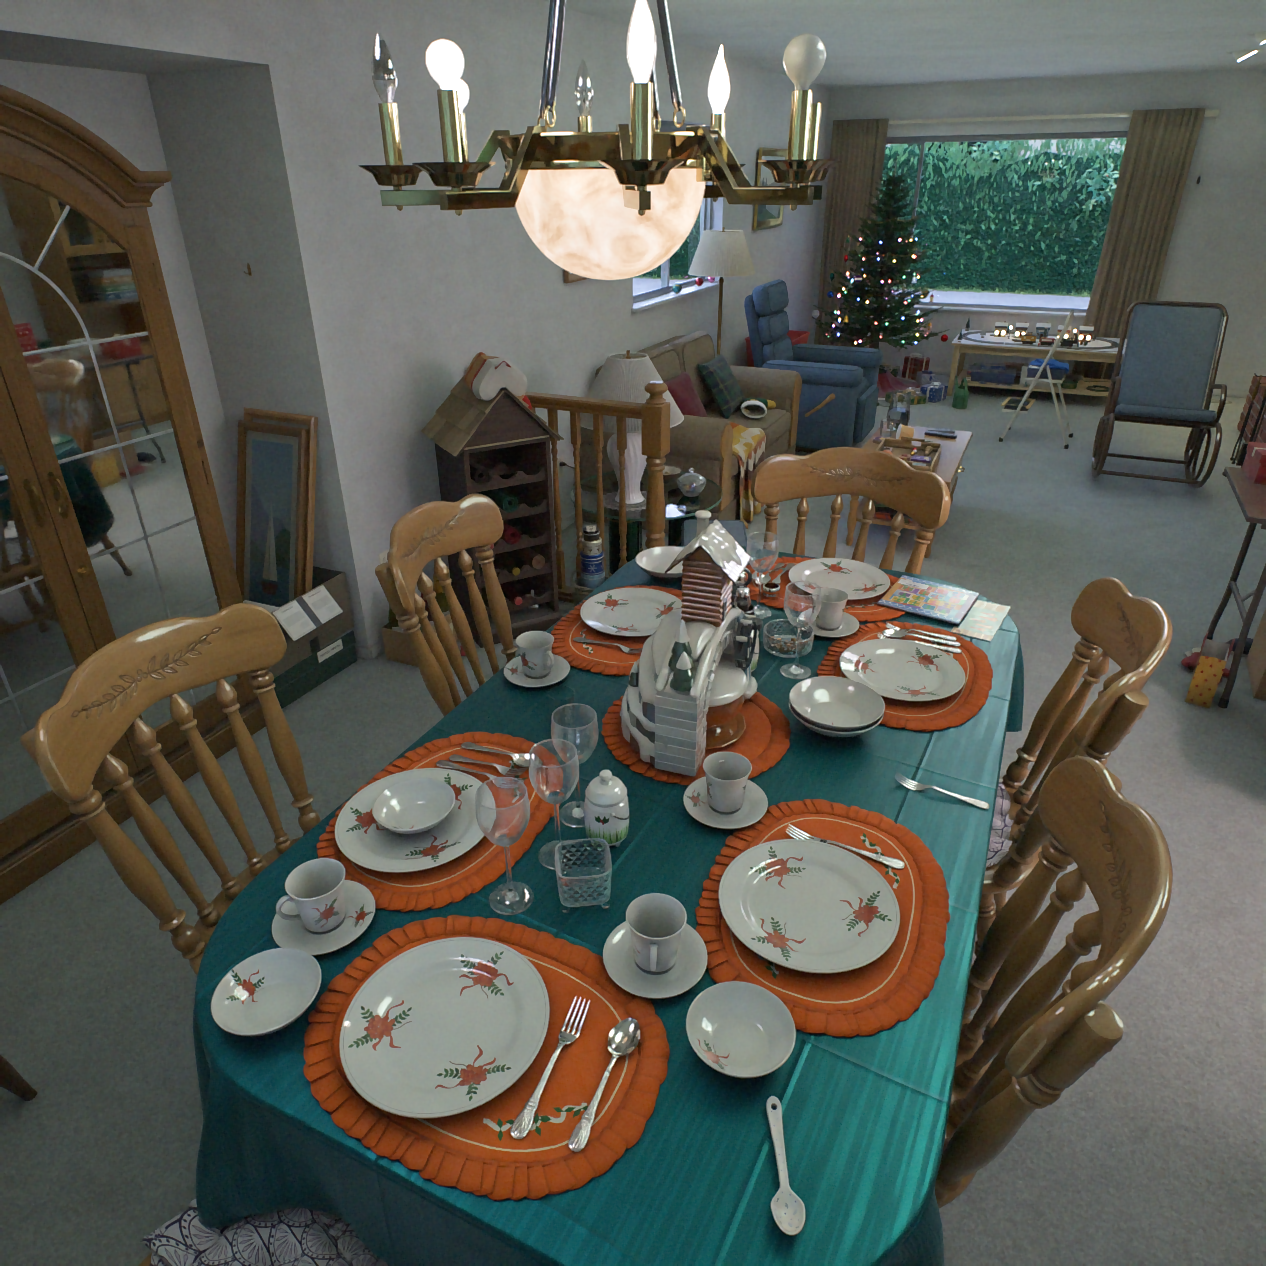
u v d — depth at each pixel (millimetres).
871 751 1687
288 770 1860
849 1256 901
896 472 2564
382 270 3181
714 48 5219
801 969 1193
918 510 2503
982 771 1628
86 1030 2013
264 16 2542
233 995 1168
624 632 2085
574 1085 1068
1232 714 3139
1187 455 5739
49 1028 2019
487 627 2404
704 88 5406
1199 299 7331
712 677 1597
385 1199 1021
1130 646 1712
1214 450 4871
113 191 2283
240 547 3314
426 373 3520
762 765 1643
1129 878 1106
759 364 6073
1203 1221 1627
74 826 2518
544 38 3801
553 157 1123
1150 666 1509
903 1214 937
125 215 2335
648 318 5321
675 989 1182
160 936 2261
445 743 1717
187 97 2762
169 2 2282
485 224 3680
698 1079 1079
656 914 1242
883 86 7624
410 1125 1026
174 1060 1943
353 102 2905
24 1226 1637
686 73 5136
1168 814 2655
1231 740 2996
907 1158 990
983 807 1531
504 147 1177
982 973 1450
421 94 3186
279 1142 1112
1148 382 5515
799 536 2708
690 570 1577
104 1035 2001
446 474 3516
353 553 3336
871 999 1176
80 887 2420
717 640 1594
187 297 3079
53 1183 1707
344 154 2914
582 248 1200
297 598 3163
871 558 4436
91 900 2376
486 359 3243
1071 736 1813
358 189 3000
